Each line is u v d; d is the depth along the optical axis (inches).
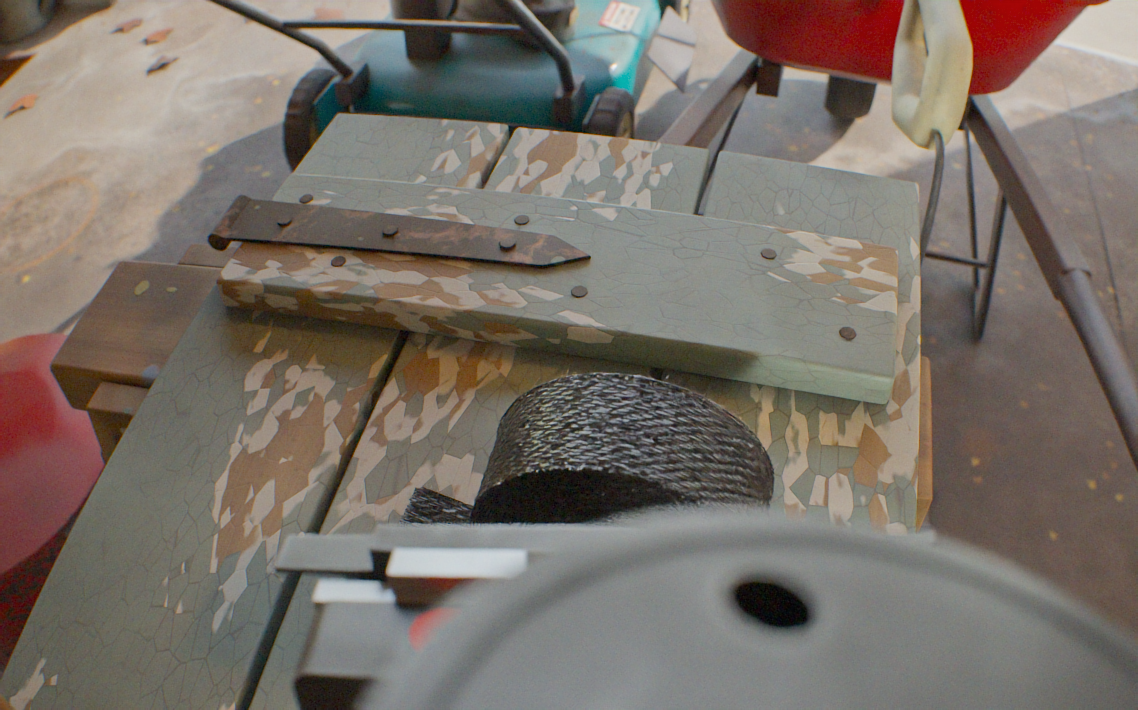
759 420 16.28
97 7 84.73
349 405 16.18
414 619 6.03
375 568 6.42
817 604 2.50
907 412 16.51
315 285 16.92
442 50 59.64
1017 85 75.11
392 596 6.23
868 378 16.06
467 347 17.08
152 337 18.11
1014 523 47.60
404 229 17.75
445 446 15.71
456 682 1.99
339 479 15.65
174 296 18.88
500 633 2.16
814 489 15.45
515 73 58.52
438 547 6.38
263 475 15.20
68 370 17.58
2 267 57.81
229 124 67.97
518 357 16.96
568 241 17.77
